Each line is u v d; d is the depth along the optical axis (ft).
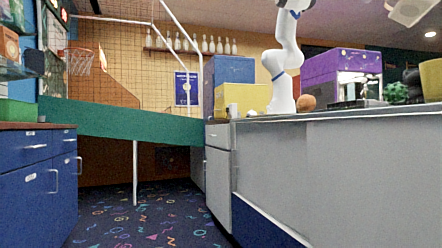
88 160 11.658
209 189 7.401
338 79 11.454
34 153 4.030
